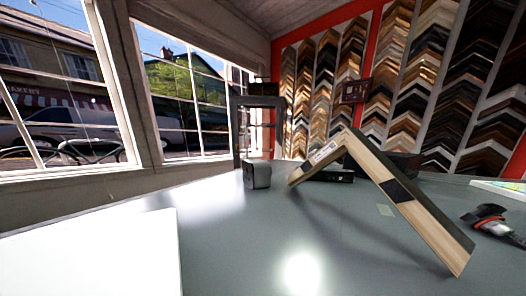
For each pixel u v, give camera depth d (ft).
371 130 5.029
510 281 0.353
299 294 0.310
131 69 3.690
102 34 3.433
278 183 1.053
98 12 3.188
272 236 0.488
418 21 3.811
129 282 0.276
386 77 4.431
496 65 3.296
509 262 0.409
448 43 3.633
